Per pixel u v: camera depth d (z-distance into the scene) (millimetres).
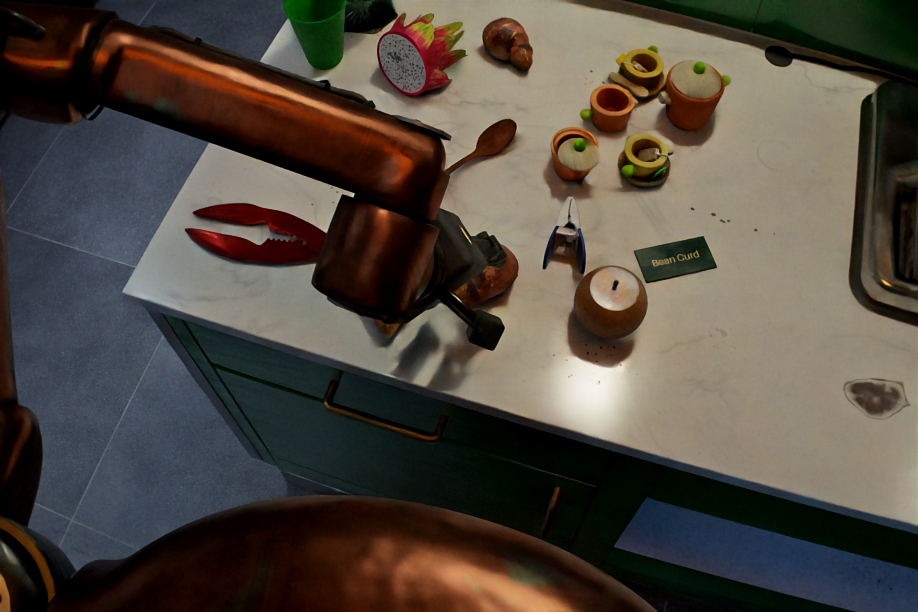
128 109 544
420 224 585
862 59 1125
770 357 914
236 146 560
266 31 2333
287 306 956
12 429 422
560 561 377
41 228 2017
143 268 985
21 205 2055
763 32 1152
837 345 919
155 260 990
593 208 1015
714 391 896
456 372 913
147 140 2146
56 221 2026
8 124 2197
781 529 976
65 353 1844
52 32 524
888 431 867
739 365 910
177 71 544
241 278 976
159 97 545
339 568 359
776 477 847
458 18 1181
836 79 1120
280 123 561
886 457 852
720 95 1014
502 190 1030
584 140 975
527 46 1106
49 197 2064
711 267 968
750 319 938
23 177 2100
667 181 1033
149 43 542
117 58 535
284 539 369
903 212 995
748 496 916
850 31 1093
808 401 887
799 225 999
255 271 980
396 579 357
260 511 387
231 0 2406
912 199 996
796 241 988
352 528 374
